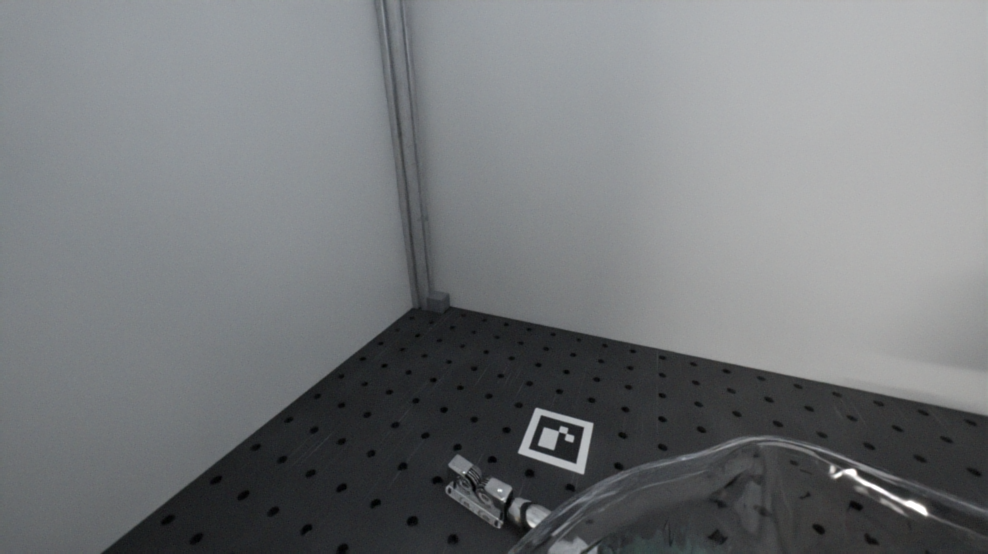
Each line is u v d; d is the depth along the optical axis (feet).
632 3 1.636
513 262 2.394
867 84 1.444
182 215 1.289
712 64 1.609
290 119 1.613
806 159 1.608
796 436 1.618
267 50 1.476
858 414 1.729
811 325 1.852
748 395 1.855
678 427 1.674
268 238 1.600
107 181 1.096
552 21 1.783
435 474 1.471
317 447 1.597
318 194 1.809
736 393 1.870
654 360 2.127
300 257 1.767
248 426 1.644
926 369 1.732
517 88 1.967
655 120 1.775
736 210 1.787
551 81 1.889
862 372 1.843
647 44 1.672
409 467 1.501
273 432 1.675
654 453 1.548
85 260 1.077
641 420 1.715
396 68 2.054
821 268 1.742
